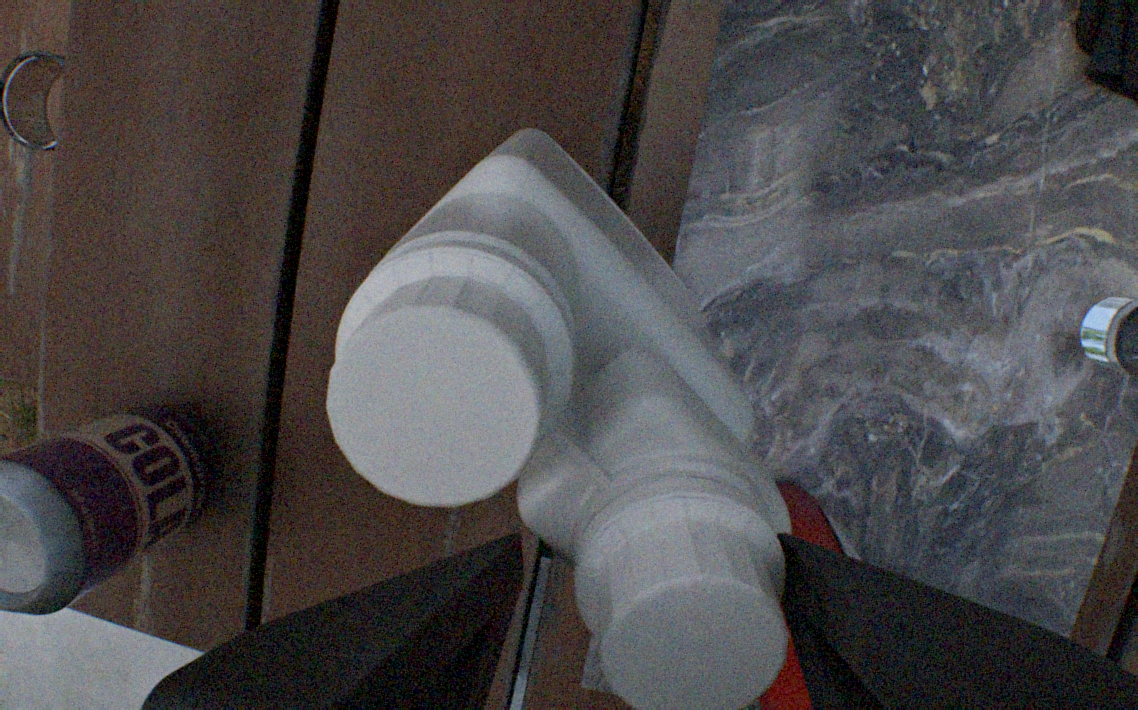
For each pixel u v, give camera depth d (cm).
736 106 33.2
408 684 8.9
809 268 33.8
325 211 36.0
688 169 33.9
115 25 35.8
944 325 33.5
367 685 7.8
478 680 11.7
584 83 33.8
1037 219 32.3
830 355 34.3
